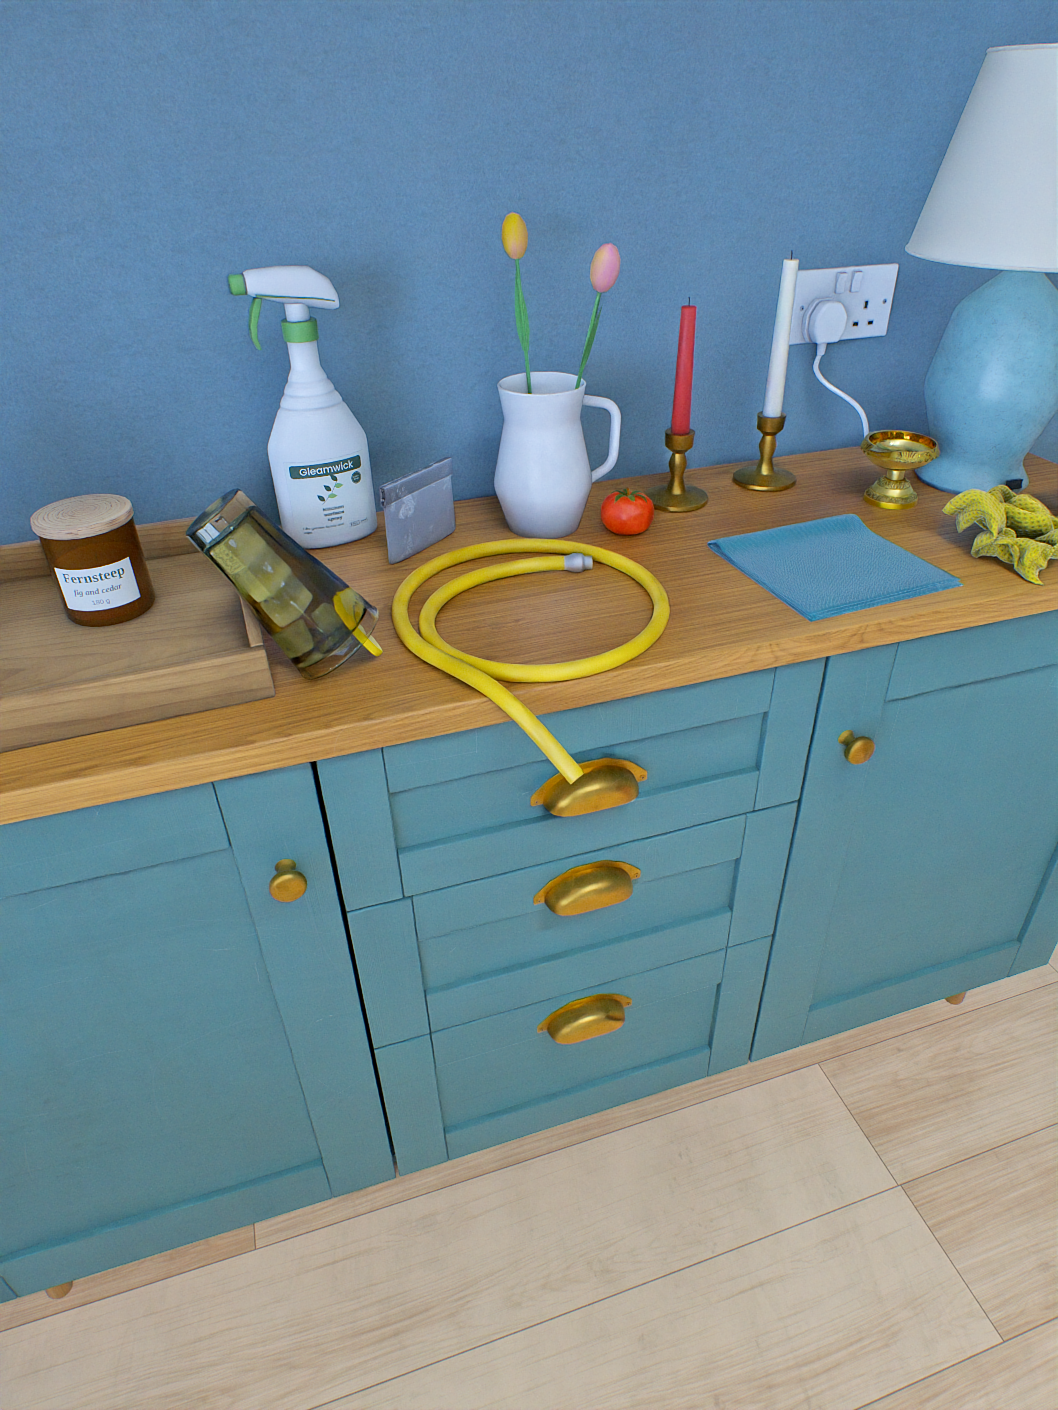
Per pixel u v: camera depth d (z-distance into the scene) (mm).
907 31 963
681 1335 1028
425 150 882
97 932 737
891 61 974
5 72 752
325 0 794
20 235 816
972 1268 1080
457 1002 917
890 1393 976
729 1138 1224
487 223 935
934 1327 1028
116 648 770
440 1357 1014
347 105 842
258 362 937
